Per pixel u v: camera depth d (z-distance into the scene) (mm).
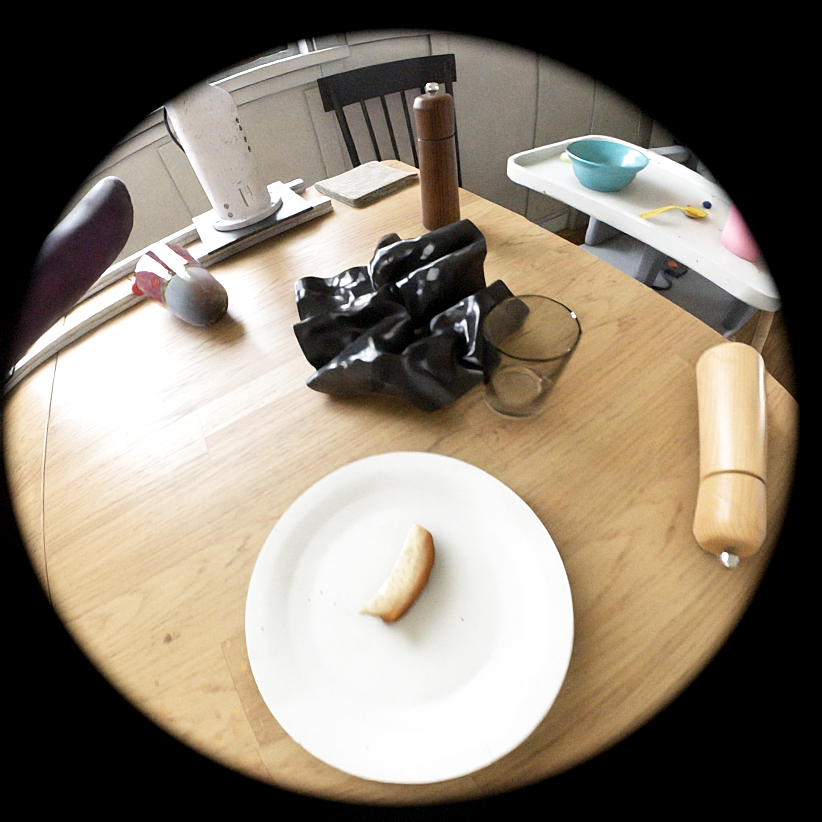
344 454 294
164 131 707
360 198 546
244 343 394
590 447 268
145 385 381
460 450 282
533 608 201
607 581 213
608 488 248
